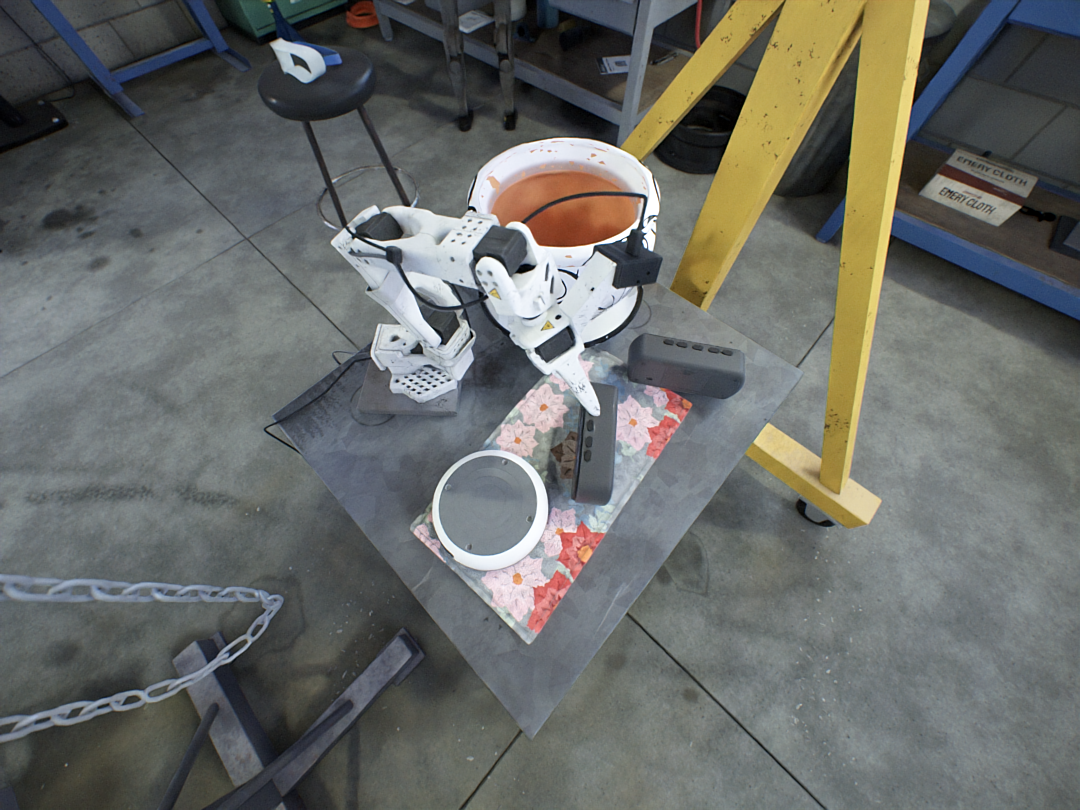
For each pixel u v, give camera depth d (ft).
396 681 3.194
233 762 2.834
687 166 6.120
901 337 4.652
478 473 1.525
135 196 6.220
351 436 1.756
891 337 4.656
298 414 1.812
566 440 1.707
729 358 1.653
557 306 1.158
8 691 3.260
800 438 4.105
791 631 3.320
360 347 4.774
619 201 1.844
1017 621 3.315
